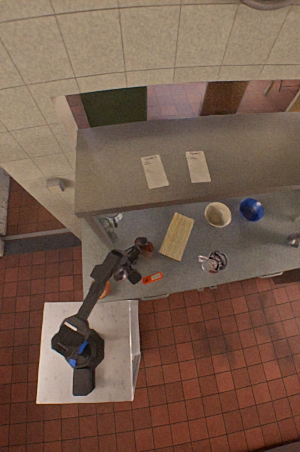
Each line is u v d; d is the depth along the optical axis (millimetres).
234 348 1646
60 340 606
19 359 1607
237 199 1134
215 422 1428
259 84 3139
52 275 1908
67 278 1898
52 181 940
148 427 1421
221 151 641
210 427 1415
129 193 577
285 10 441
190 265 987
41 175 915
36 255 1987
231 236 1045
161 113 2807
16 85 525
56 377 896
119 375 903
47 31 425
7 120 620
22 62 474
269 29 479
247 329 1705
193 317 1757
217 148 646
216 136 668
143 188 584
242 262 989
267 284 1862
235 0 416
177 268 972
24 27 409
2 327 1709
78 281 1888
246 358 1611
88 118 2113
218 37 488
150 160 623
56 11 394
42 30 421
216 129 681
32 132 684
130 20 432
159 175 601
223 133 674
